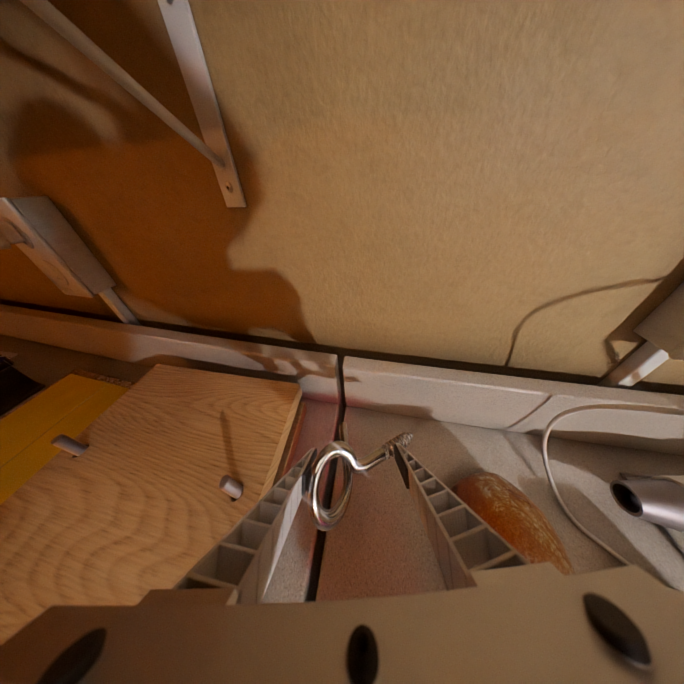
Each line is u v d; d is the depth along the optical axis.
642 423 0.173
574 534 0.152
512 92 0.101
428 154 0.123
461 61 0.099
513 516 0.124
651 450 0.193
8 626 0.093
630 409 0.125
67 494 0.137
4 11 0.118
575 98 0.098
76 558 0.113
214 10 0.104
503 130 0.110
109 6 0.109
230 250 0.192
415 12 0.093
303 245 0.175
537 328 0.178
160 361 0.284
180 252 0.206
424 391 0.203
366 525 0.163
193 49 0.112
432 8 0.091
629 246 0.129
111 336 0.271
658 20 0.080
